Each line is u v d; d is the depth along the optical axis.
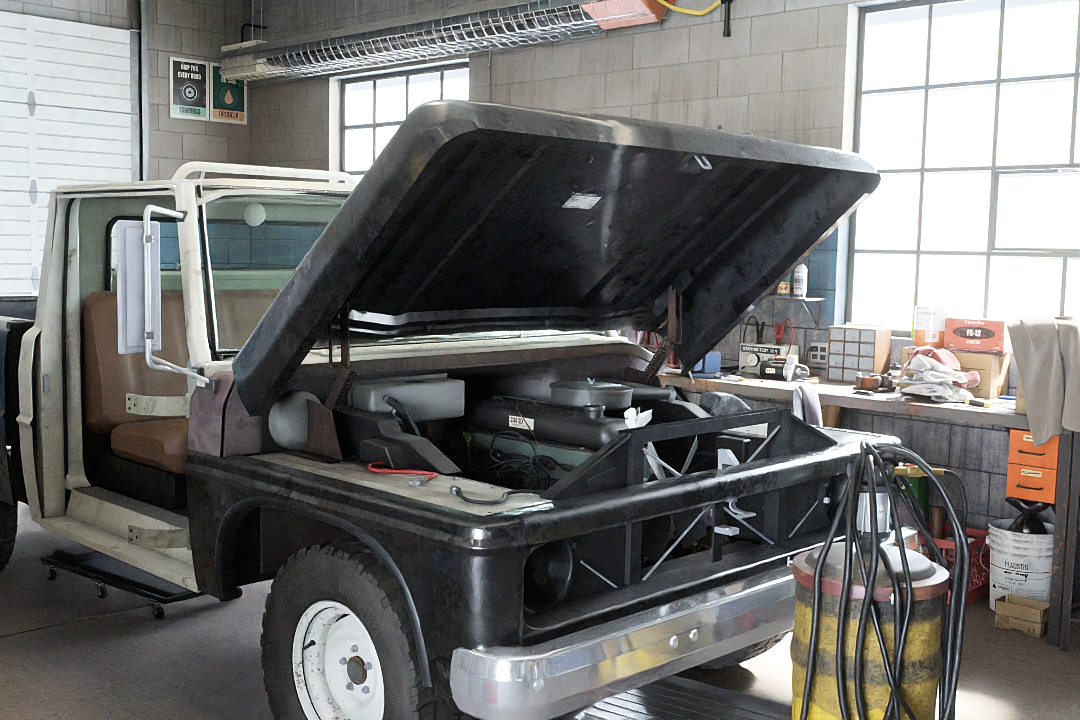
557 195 3.529
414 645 3.009
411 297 3.639
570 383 4.046
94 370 4.397
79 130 8.698
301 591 3.293
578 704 2.764
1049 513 5.367
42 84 8.480
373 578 3.084
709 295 4.571
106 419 4.373
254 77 9.325
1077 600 5.302
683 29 6.635
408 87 8.499
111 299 4.439
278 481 3.205
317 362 3.599
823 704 2.855
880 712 2.801
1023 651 4.655
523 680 2.655
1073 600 5.319
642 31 6.841
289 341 3.127
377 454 3.335
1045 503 5.093
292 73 9.126
